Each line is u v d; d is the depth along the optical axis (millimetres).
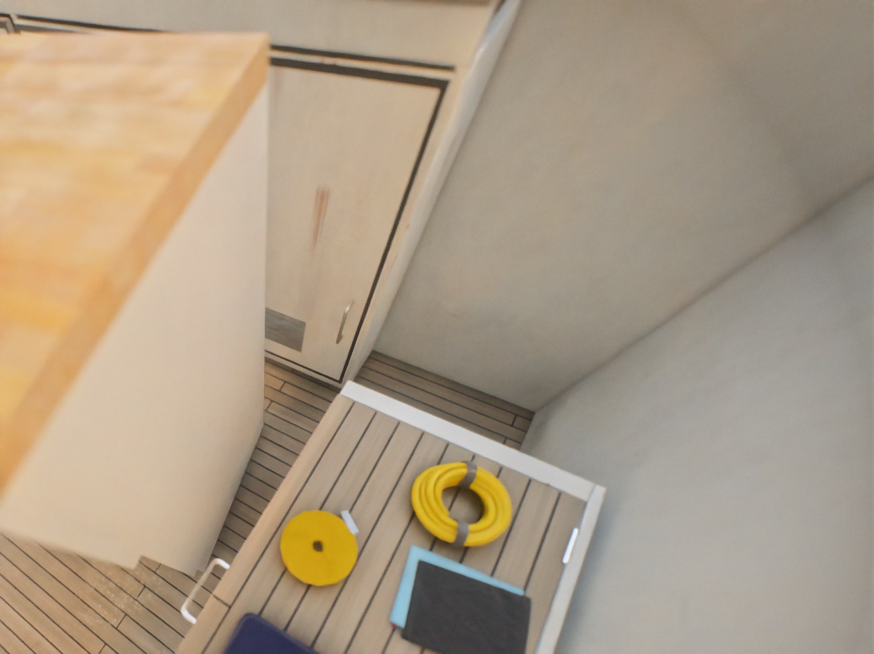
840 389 413
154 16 628
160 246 331
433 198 770
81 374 287
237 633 568
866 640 300
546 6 552
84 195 317
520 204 758
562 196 713
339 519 629
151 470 476
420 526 630
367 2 480
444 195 819
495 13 571
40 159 350
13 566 1169
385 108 545
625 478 645
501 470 651
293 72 571
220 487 916
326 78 554
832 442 393
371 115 560
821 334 465
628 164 634
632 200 666
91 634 1057
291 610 604
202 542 927
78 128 364
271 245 864
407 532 629
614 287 784
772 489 422
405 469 673
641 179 639
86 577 1125
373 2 477
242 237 512
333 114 586
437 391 1224
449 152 659
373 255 743
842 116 495
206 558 1052
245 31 576
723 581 418
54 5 707
